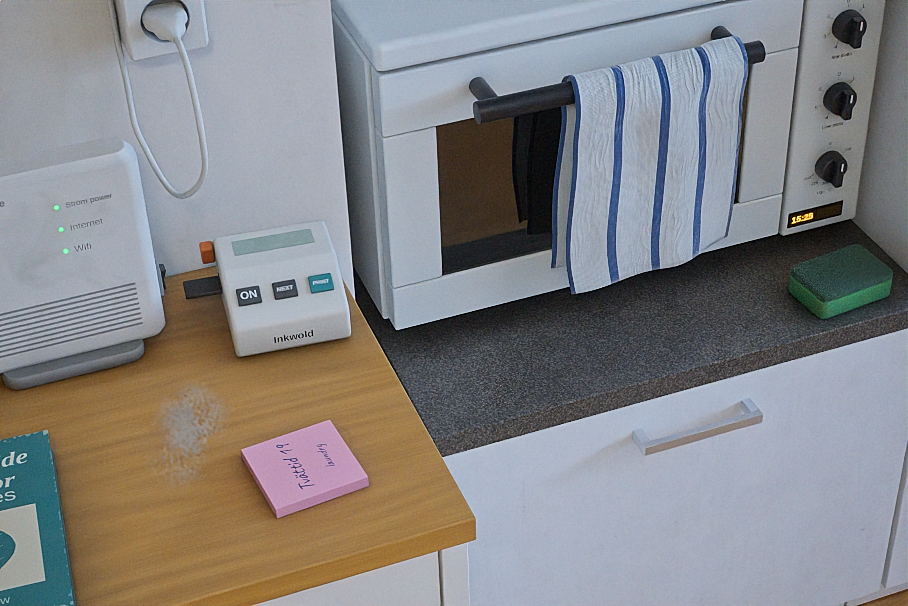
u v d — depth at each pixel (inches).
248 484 49.29
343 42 62.60
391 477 49.35
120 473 49.85
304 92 56.38
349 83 63.26
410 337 67.62
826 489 73.33
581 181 61.97
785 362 67.57
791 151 68.87
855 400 70.52
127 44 51.10
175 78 54.29
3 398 52.91
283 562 46.63
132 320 53.74
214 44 54.10
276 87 55.87
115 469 50.00
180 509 48.50
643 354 66.26
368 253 67.16
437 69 60.10
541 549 68.63
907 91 67.23
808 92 67.25
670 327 67.64
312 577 46.77
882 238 71.85
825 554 76.10
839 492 73.80
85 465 50.19
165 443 50.90
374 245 65.79
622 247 64.49
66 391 53.10
